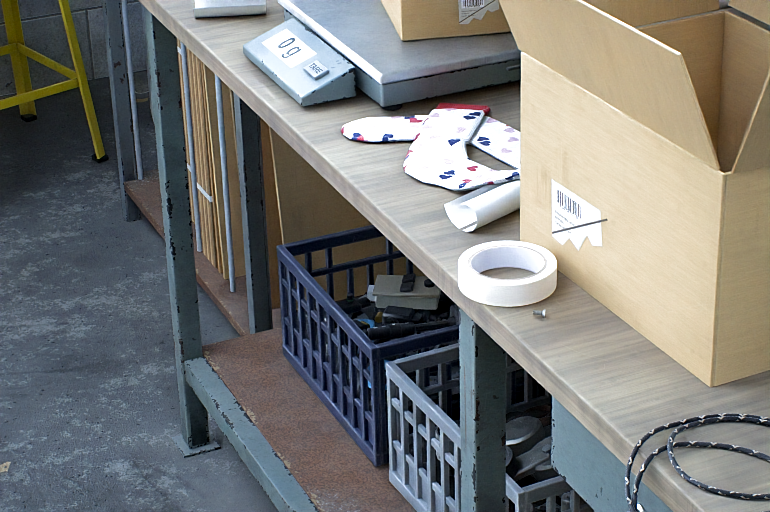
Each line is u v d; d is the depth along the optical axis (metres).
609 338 1.851
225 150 3.553
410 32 2.441
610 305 1.899
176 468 3.307
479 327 2.044
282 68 2.470
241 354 3.285
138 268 4.012
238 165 3.346
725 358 1.754
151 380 3.585
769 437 1.681
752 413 1.718
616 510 1.813
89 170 4.485
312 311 3.080
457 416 2.976
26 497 3.238
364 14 2.545
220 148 3.551
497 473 2.140
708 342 1.745
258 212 3.368
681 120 1.667
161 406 3.498
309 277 3.061
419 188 2.182
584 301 1.921
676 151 1.722
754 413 1.718
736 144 2.085
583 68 1.810
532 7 1.837
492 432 2.112
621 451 1.698
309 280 3.051
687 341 1.779
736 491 1.606
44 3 4.873
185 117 3.859
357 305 3.178
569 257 1.955
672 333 1.801
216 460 3.327
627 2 1.995
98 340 3.732
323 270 3.217
